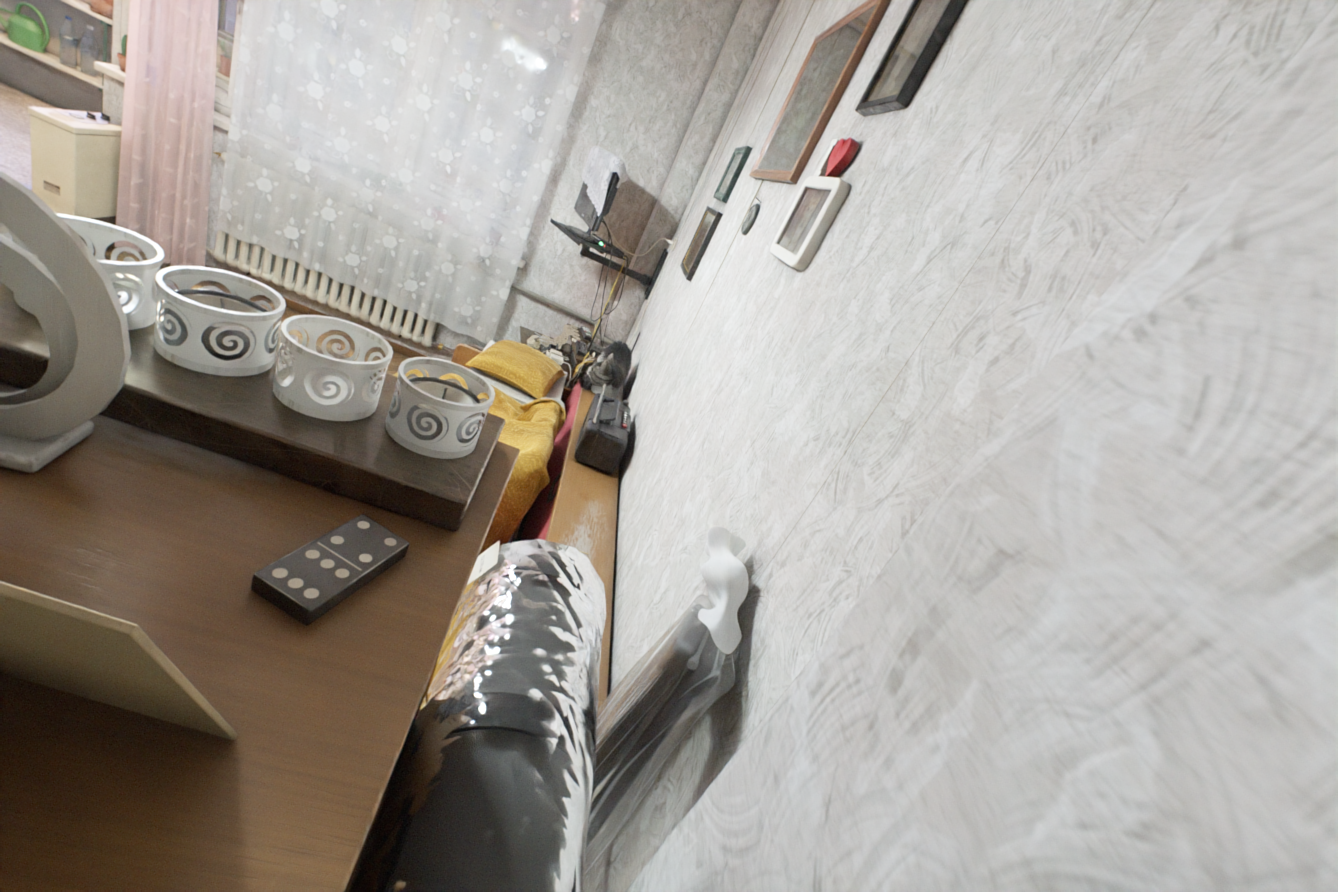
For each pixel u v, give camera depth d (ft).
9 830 0.381
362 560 0.669
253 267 10.182
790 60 5.593
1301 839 0.340
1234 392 0.462
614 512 5.070
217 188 9.847
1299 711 0.361
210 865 0.411
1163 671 0.436
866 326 2.154
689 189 9.141
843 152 2.941
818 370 2.400
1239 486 0.435
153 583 0.563
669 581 3.170
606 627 3.808
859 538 1.706
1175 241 0.558
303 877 0.428
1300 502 0.398
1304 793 0.346
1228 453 0.450
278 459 0.747
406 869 1.053
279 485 0.745
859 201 2.666
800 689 0.849
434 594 0.710
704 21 9.062
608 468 5.540
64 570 0.536
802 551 1.981
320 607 0.599
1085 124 1.470
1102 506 0.528
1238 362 0.467
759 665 1.964
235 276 0.840
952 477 1.443
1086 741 0.467
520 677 1.436
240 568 0.619
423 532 0.792
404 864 1.065
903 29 2.837
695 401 4.102
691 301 5.719
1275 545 0.402
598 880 2.551
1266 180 0.500
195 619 0.552
